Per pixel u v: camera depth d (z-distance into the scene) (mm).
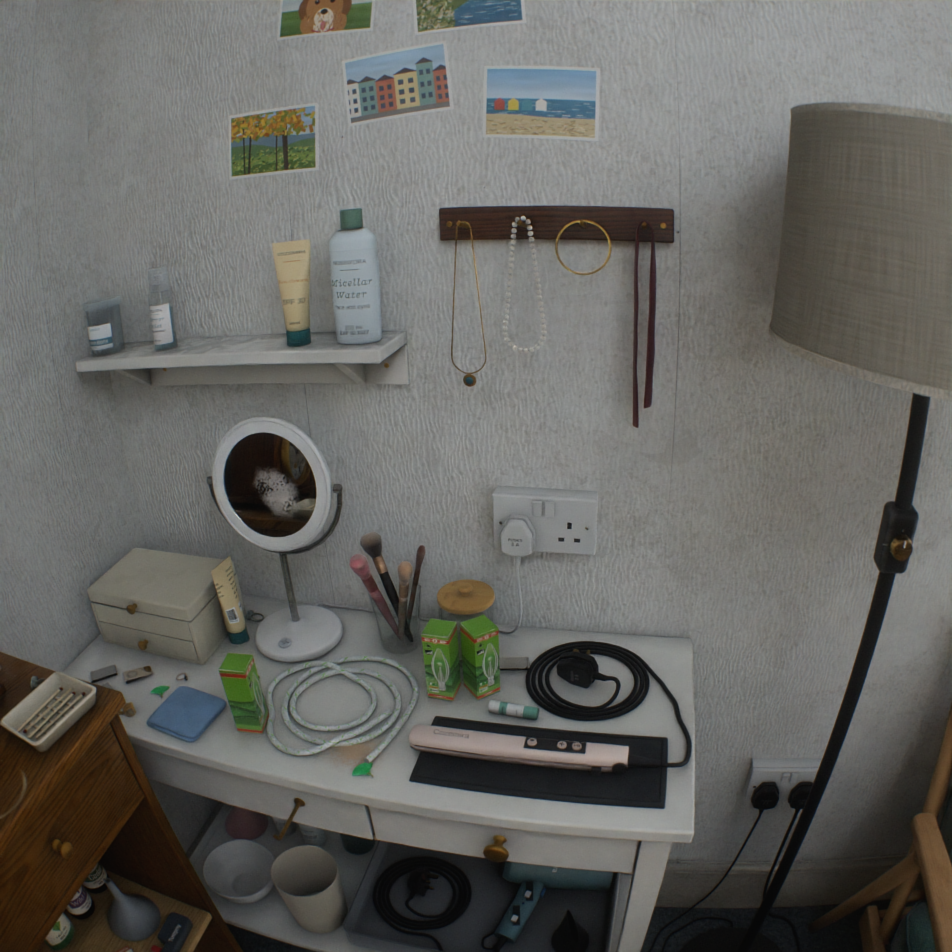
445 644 919
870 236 504
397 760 853
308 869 1174
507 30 775
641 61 760
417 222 907
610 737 874
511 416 993
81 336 1019
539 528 1015
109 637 1059
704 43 731
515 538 1002
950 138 424
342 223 849
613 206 842
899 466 896
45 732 656
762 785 1123
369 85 837
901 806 1143
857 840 1200
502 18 768
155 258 1002
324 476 961
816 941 1190
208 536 1196
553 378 958
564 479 1014
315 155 892
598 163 829
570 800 780
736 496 970
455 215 881
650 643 1059
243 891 1182
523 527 993
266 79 855
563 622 1112
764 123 759
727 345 889
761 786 1124
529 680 987
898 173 465
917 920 865
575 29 758
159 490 1181
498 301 930
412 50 807
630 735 874
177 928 858
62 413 994
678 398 932
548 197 860
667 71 758
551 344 940
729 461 952
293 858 1151
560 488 1021
